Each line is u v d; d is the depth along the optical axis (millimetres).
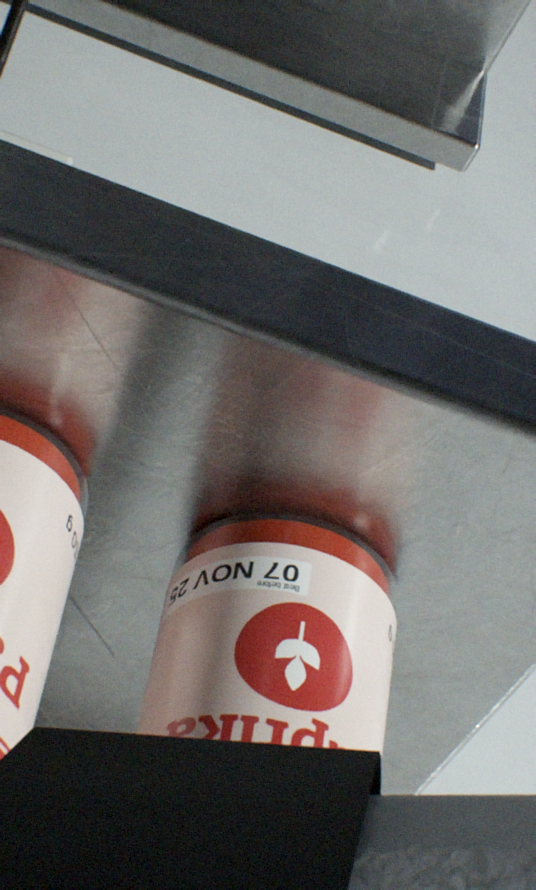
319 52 926
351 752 67
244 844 56
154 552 543
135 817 58
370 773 65
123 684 595
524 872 60
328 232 899
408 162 951
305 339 475
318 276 490
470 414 483
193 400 493
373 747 491
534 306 920
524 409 488
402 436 492
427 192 943
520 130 1001
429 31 952
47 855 54
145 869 53
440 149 931
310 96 917
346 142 943
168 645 503
